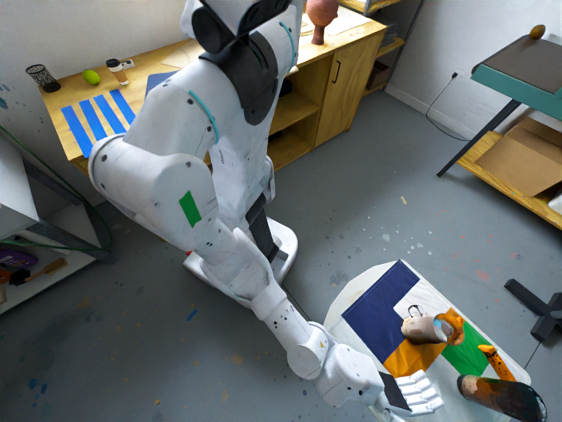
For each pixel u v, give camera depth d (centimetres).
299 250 165.6
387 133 230.4
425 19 203.5
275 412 119.4
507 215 181.8
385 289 68.6
